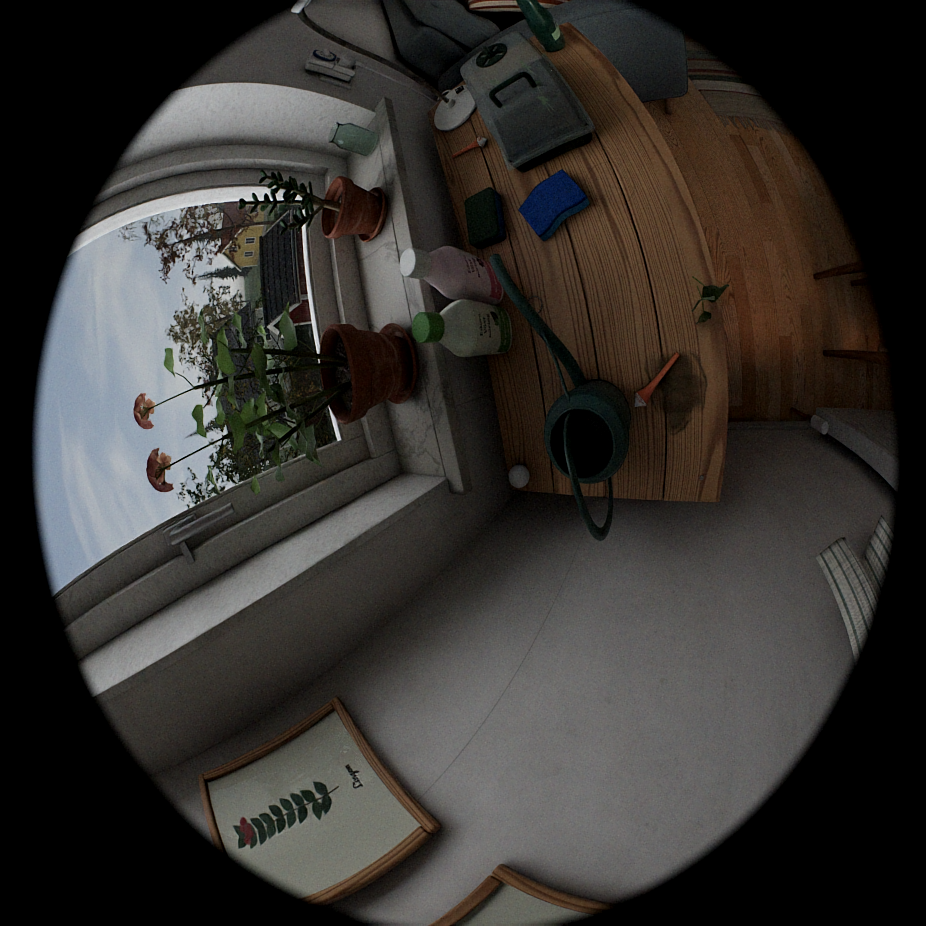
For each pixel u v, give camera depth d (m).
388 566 0.341
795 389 0.337
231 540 0.260
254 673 0.163
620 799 0.059
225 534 0.253
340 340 0.339
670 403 0.270
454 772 0.123
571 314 0.328
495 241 0.348
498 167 0.290
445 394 0.386
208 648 0.127
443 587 0.386
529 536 0.462
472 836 0.062
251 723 0.133
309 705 0.185
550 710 0.165
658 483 0.312
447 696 0.206
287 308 0.239
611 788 0.072
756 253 0.302
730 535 0.244
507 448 0.491
